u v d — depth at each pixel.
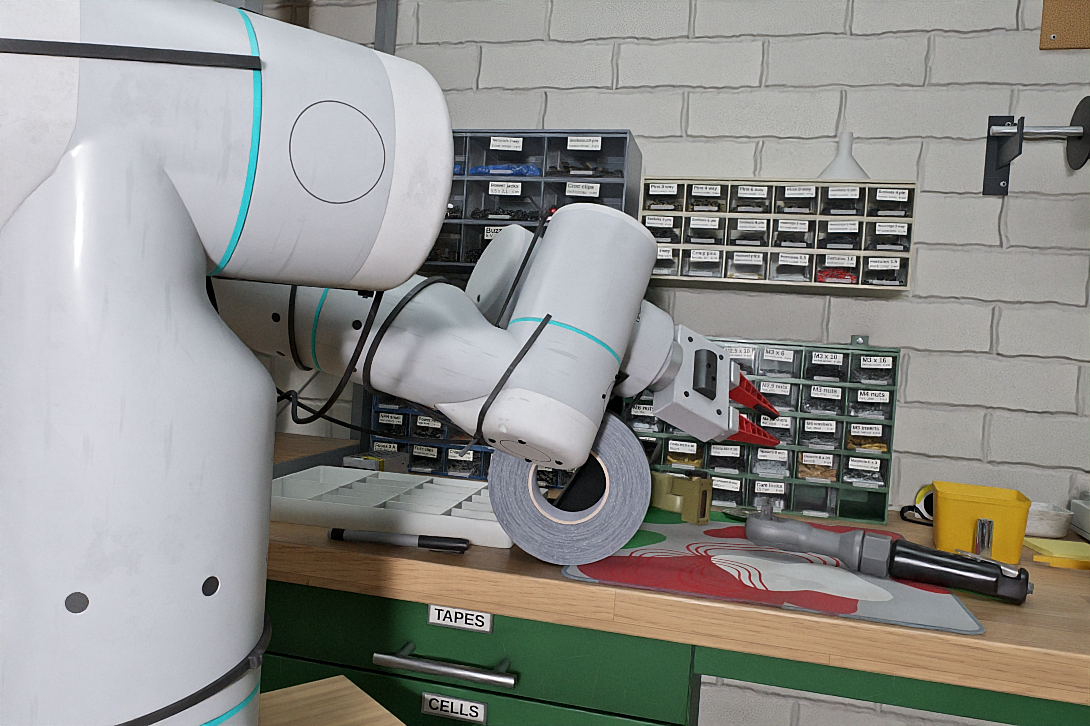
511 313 0.733
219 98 0.313
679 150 1.227
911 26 1.148
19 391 0.292
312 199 0.343
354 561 0.739
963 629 0.630
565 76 1.269
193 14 0.319
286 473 1.094
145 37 0.300
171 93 0.302
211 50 0.315
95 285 0.292
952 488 0.958
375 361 0.646
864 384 1.030
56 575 0.294
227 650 0.335
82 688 0.298
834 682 0.692
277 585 0.817
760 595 0.683
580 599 0.689
